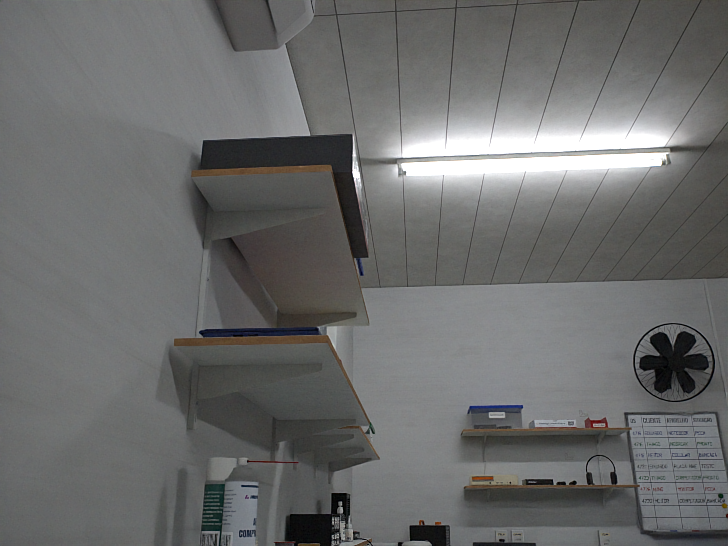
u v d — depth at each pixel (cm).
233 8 149.6
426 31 227.4
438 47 235.1
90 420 85.5
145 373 103.5
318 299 192.7
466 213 363.0
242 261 165.4
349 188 131.2
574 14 219.8
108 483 90.0
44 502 74.4
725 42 232.9
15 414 69.5
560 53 238.3
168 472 112.0
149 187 107.2
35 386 73.3
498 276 457.4
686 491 414.1
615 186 333.7
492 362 453.5
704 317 453.0
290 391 151.7
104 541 88.4
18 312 70.5
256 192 129.6
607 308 460.5
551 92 260.1
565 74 249.5
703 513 408.9
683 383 418.5
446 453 434.7
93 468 86.0
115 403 92.8
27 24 73.8
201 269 132.7
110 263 92.5
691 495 413.0
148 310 105.4
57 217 78.9
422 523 412.7
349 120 278.1
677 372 419.3
